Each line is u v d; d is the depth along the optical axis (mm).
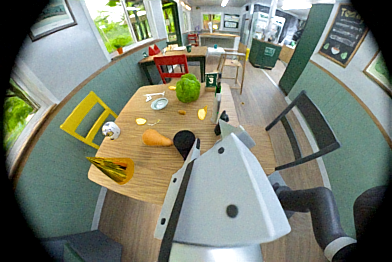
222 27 4304
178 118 429
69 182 415
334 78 574
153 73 1715
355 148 366
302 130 1192
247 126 740
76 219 359
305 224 498
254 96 1698
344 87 466
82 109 445
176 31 2701
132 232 589
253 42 2366
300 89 1220
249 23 2831
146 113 461
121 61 928
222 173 55
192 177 76
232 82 2020
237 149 59
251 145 91
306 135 1128
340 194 417
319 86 834
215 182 54
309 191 166
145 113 462
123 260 385
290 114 1403
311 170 826
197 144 174
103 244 375
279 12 2023
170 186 95
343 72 434
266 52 2156
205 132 378
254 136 683
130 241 529
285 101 1619
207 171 67
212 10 3515
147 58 1230
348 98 440
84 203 502
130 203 763
